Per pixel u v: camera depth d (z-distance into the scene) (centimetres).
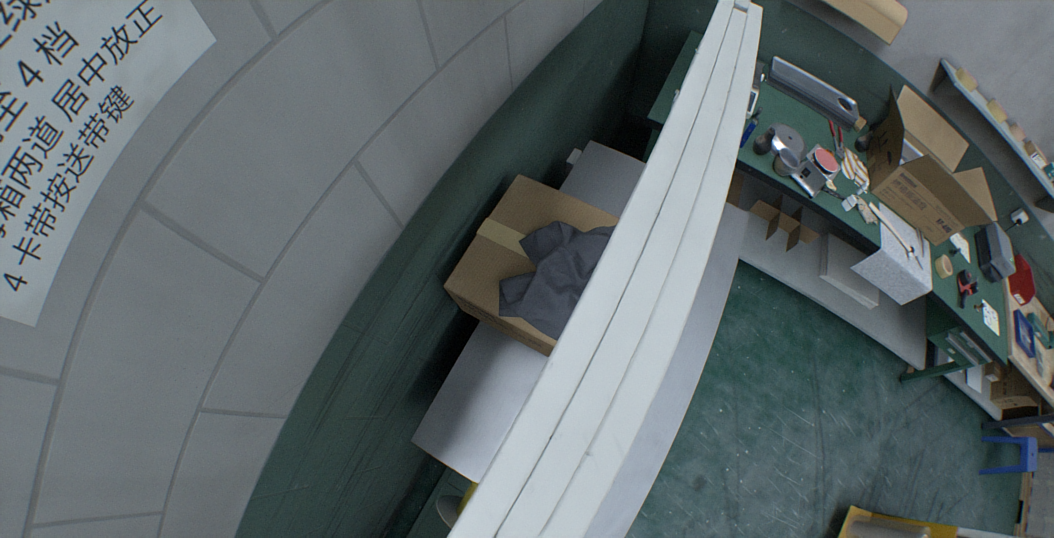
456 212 76.8
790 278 159.3
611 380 25.8
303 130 32.6
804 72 118.1
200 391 30.3
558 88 95.2
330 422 62.5
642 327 27.2
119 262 17.1
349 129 38.9
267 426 44.4
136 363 20.7
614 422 24.7
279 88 27.0
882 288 106.4
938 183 72.9
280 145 30.7
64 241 11.0
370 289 59.3
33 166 7.0
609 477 23.2
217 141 23.4
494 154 80.1
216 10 16.3
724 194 31.6
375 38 34.5
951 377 127.2
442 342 104.6
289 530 57.9
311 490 63.1
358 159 43.0
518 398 87.9
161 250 21.5
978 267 88.6
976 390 117.0
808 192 100.6
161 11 11.7
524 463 23.8
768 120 115.8
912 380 139.7
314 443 59.2
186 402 28.3
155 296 22.0
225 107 22.5
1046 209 50.7
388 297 66.1
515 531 21.9
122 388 19.0
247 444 40.6
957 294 85.0
